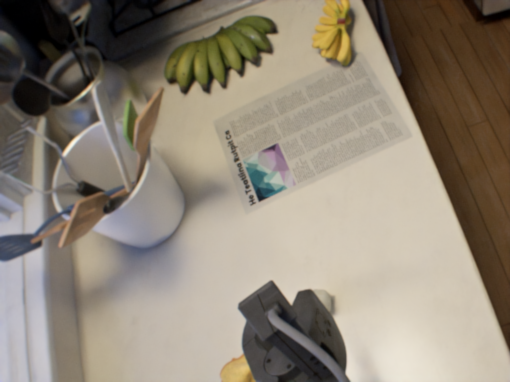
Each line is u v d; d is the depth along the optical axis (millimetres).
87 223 642
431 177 835
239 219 864
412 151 858
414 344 743
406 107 892
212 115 957
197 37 1046
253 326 428
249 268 828
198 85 992
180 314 819
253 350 543
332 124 903
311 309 554
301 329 446
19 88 718
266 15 1034
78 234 624
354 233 821
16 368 702
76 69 883
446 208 811
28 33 922
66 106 801
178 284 839
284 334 439
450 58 2034
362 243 813
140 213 757
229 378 736
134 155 858
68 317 822
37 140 872
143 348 807
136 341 814
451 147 1885
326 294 760
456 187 1824
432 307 758
